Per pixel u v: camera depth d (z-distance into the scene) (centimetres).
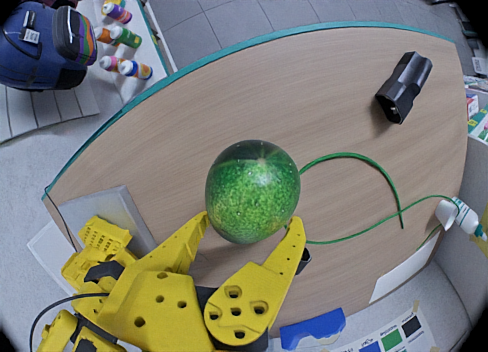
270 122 12.3
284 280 5.2
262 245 17.2
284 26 74.4
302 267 15.3
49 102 26.6
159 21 72.1
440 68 7.2
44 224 22.6
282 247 8.1
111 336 6.5
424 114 10.4
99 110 52.3
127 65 45.4
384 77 9.8
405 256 19.9
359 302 26.0
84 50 23.5
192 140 13.0
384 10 52.8
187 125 12.5
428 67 6.0
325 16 67.7
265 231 7.0
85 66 29.4
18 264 10.6
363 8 58.0
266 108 11.9
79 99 39.8
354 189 14.4
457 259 13.2
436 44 5.7
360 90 10.7
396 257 19.7
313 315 26.4
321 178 14.0
